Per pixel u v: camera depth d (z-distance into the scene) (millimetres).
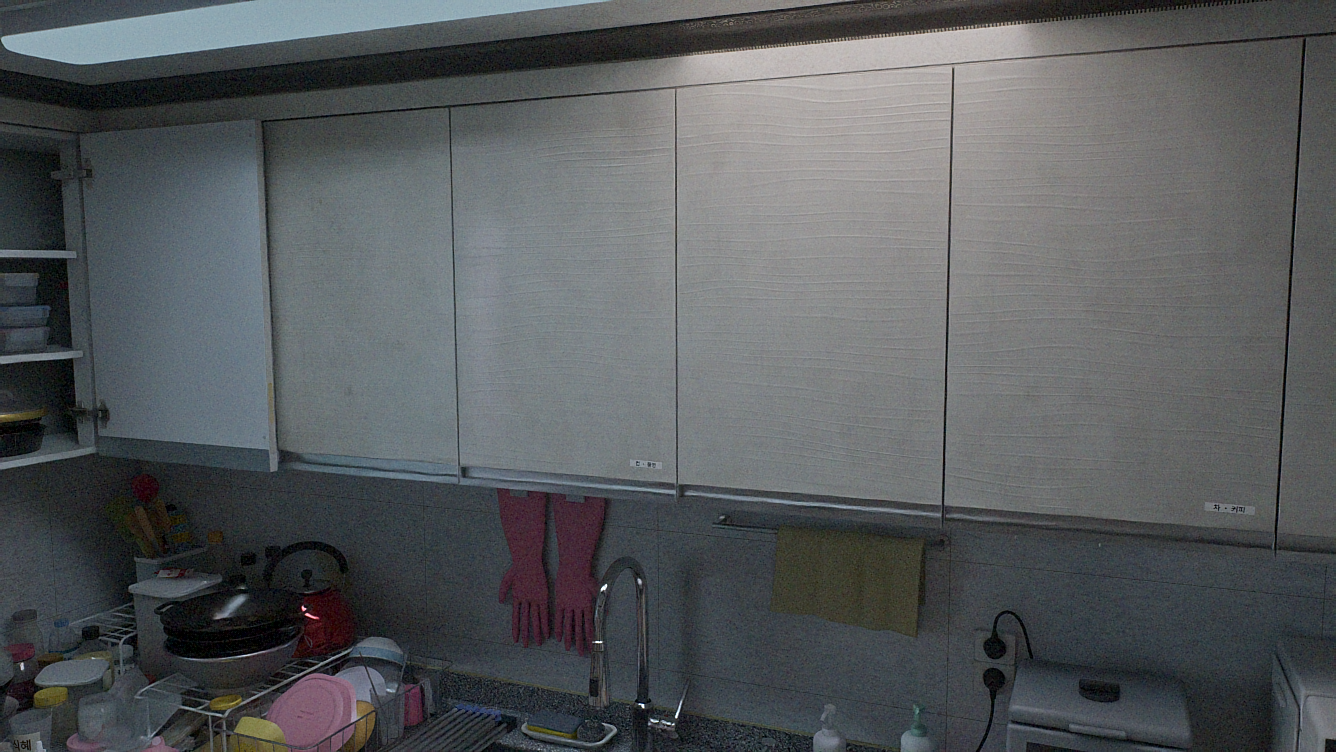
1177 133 1418
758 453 1707
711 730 2129
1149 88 1426
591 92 1763
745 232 1678
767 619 2063
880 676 1982
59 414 2495
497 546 2305
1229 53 1384
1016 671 1879
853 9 1536
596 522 2175
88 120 2223
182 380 2154
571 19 1628
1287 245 1379
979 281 1541
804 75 1615
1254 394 1411
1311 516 1399
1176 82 1412
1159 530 1489
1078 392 1501
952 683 1928
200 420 2145
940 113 1539
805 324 1653
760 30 1616
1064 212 1485
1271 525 1419
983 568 1884
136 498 2727
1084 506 1513
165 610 2145
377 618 2462
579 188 1790
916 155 1559
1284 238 1379
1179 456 1456
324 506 2493
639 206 1749
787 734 2063
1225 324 1417
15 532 2428
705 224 1705
